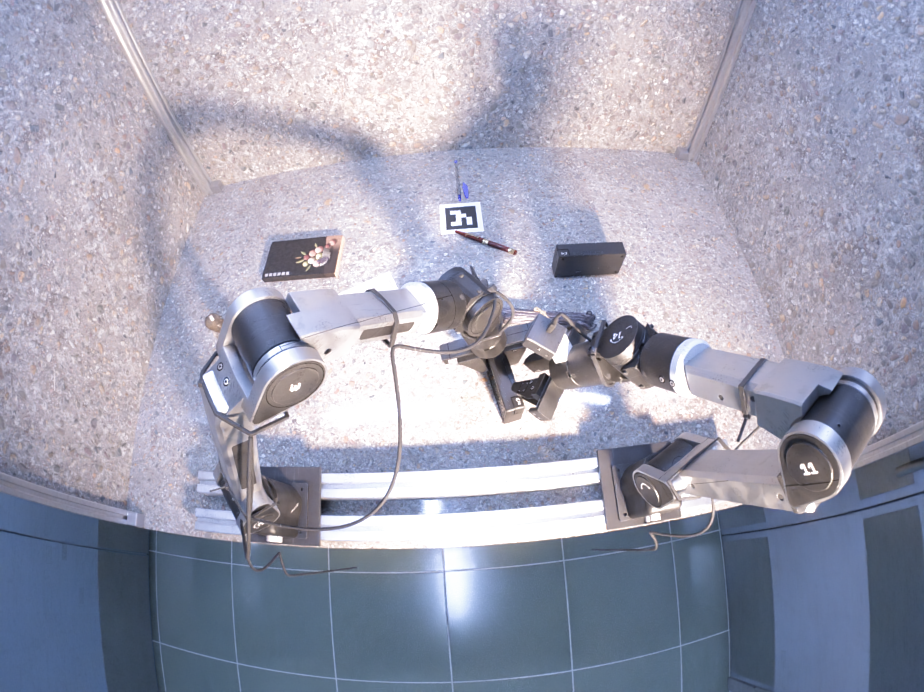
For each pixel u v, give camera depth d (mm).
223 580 1258
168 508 649
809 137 550
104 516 548
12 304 390
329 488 634
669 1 608
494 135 982
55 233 480
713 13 610
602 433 700
